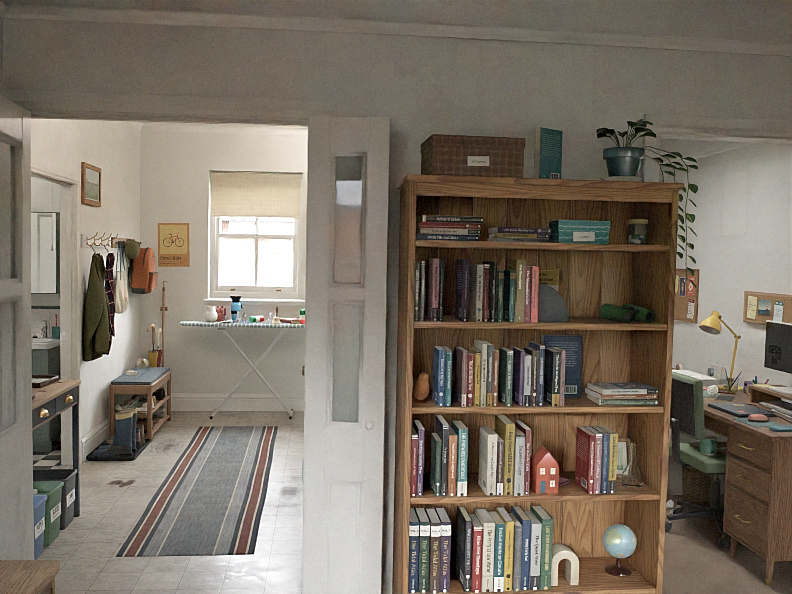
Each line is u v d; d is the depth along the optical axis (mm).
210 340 7507
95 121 5866
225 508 4645
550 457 2497
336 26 2629
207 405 7517
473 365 2450
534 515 2581
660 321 2535
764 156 4794
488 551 2480
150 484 5103
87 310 5588
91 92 2558
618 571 2638
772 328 4393
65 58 2559
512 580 2510
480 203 2689
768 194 4747
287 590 3532
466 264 2428
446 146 2402
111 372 6436
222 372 7536
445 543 2469
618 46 2740
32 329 6122
